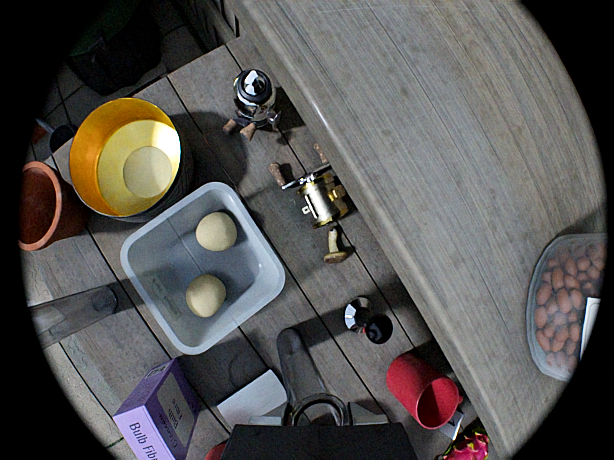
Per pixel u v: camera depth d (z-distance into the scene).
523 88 0.141
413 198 0.118
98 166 0.353
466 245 0.124
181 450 0.274
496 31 0.140
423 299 0.123
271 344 0.410
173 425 0.286
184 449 0.282
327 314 0.433
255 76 0.344
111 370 0.354
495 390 0.124
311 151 0.442
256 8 0.107
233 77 0.420
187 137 0.399
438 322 0.122
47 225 0.329
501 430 0.125
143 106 0.334
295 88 0.115
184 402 0.340
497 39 0.139
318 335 0.427
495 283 0.127
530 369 0.131
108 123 0.338
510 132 0.135
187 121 0.400
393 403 0.450
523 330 0.130
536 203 0.137
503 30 0.142
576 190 0.148
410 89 0.122
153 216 0.337
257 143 0.423
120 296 0.365
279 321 0.415
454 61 0.129
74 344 1.037
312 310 0.427
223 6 0.796
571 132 0.151
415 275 0.118
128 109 0.336
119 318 0.362
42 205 0.322
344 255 0.411
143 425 0.248
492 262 0.127
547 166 0.142
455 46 0.130
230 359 0.395
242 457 0.157
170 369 0.344
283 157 0.431
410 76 0.122
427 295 0.119
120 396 0.354
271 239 0.419
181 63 1.216
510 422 0.127
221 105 0.413
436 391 0.418
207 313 0.341
